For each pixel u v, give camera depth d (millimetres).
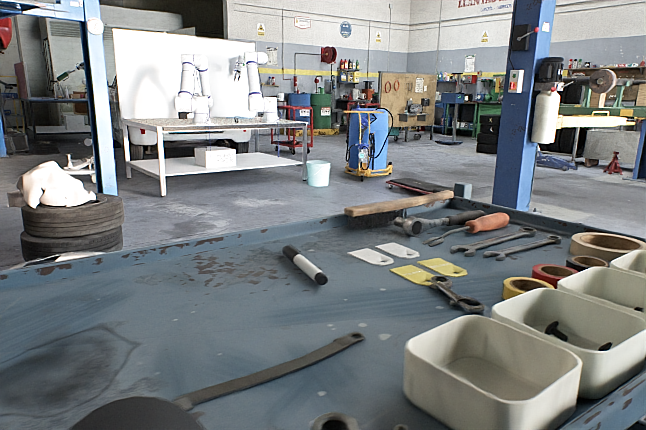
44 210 3206
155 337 496
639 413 397
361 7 13549
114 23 13484
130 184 5961
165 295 595
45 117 12981
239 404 394
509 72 4689
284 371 435
